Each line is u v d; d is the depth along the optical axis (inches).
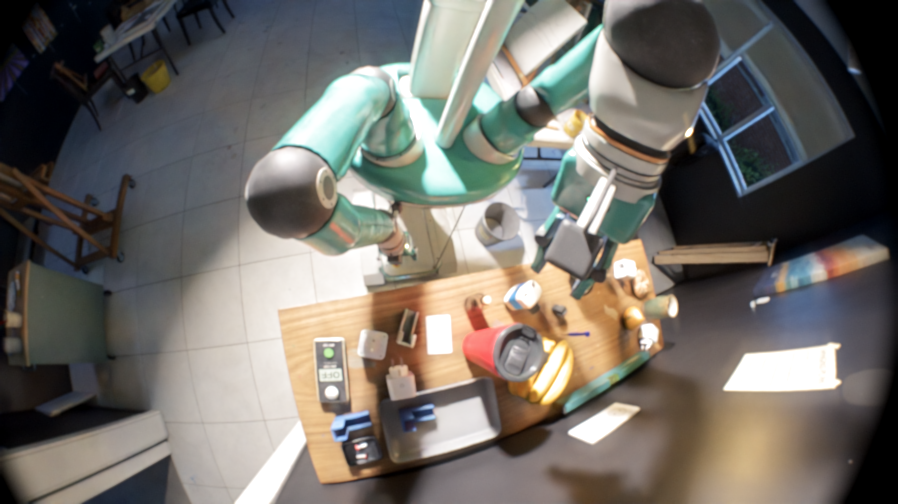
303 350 21.15
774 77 24.28
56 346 17.01
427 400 22.35
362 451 19.99
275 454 23.97
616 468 12.75
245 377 47.68
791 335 10.94
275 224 8.72
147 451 28.72
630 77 3.99
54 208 17.50
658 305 27.57
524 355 16.79
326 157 9.68
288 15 73.76
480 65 16.10
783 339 11.74
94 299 32.88
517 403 24.04
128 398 36.06
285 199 8.27
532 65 38.93
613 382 24.88
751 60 30.25
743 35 27.44
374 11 82.39
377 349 20.29
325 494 17.11
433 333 23.83
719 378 15.38
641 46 3.15
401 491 17.26
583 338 27.26
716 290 45.95
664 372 23.43
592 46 11.15
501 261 66.70
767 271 30.29
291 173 8.27
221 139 57.53
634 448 13.89
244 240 54.10
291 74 66.80
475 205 68.72
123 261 43.50
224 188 55.27
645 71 3.63
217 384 45.47
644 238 82.81
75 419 17.32
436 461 21.63
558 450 18.13
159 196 49.94
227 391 45.75
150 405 38.22
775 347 12.01
